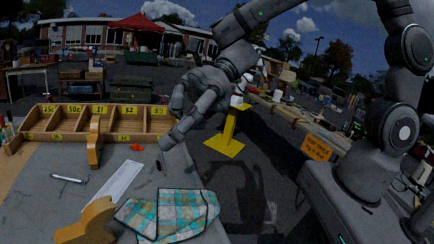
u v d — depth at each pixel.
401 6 0.139
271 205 1.362
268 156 2.173
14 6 8.744
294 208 1.356
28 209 0.193
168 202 0.365
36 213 0.199
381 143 0.237
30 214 0.187
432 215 0.116
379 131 0.235
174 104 0.279
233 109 1.973
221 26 0.336
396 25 0.167
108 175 0.400
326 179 0.325
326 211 0.278
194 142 2.108
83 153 0.439
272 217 1.232
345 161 0.325
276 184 1.654
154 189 0.409
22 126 0.359
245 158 2.016
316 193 0.326
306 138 1.259
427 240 0.691
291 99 2.099
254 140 2.538
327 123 1.379
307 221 0.401
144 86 2.726
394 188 0.595
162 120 0.778
